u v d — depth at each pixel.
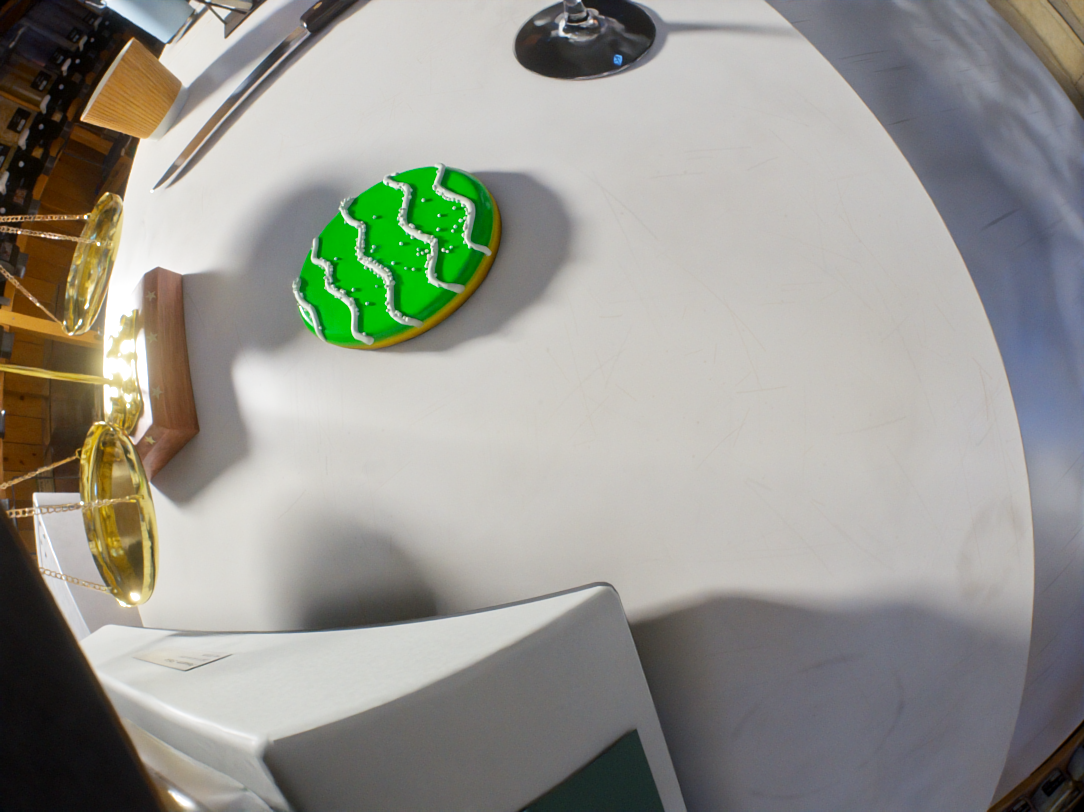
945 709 0.085
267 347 0.201
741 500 0.131
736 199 0.141
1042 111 0.115
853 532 0.117
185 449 0.220
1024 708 0.088
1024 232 0.139
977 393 0.104
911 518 0.109
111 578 0.161
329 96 0.216
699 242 0.144
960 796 0.060
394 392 0.173
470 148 0.177
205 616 0.205
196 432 0.214
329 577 0.175
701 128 0.147
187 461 0.218
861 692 0.104
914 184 0.117
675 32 0.154
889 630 0.105
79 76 0.708
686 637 0.130
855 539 0.116
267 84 0.248
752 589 0.126
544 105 0.169
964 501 0.101
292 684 0.076
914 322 0.116
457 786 0.061
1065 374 0.122
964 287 0.108
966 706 0.080
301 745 0.051
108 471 0.173
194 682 0.077
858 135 0.126
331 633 0.125
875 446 0.118
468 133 0.179
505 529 0.154
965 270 0.108
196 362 0.223
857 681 0.106
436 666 0.077
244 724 0.053
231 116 0.259
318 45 0.235
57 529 0.344
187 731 0.054
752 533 0.128
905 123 0.174
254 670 0.089
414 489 0.166
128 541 0.164
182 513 0.217
